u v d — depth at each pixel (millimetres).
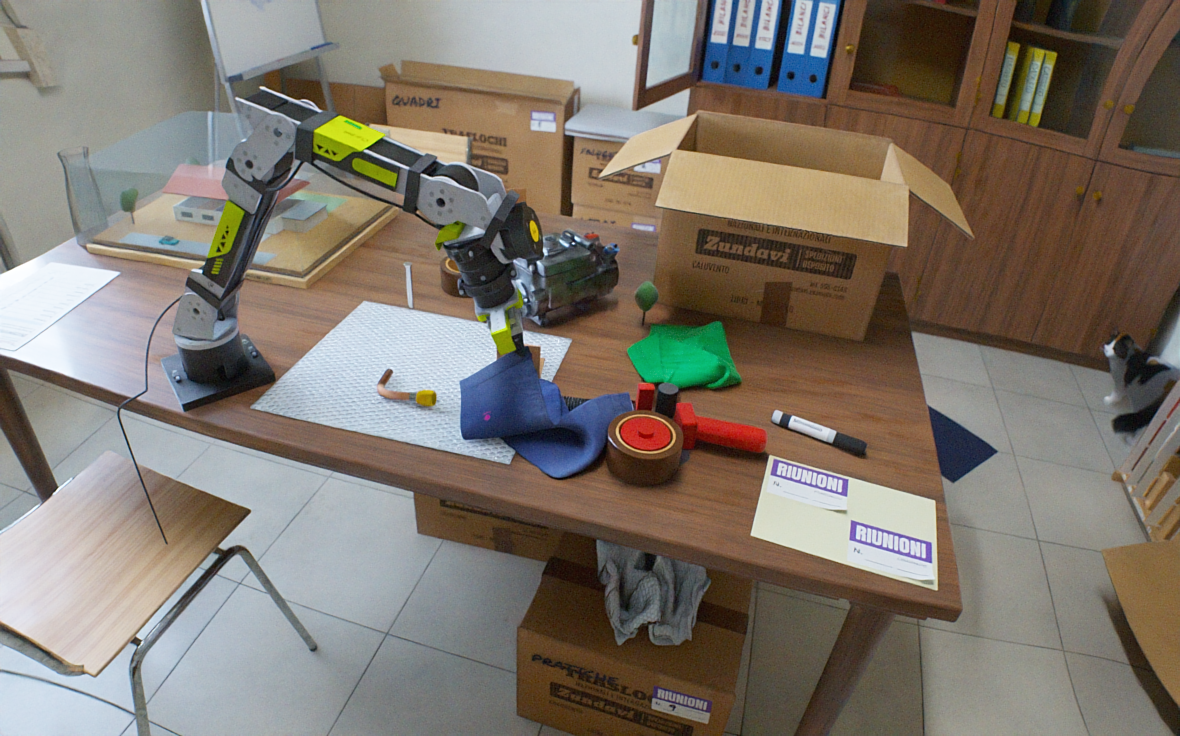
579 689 1312
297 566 1705
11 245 2149
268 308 1261
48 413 2077
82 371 1062
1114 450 2297
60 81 2311
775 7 2412
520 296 934
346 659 1507
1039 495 2090
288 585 1655
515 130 2918
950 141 2433
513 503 907
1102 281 2509
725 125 1453
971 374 2649
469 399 1012
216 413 1008
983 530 1957
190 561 1147
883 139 1386
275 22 2736
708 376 1133
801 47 2456
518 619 1627
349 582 1679
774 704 1487
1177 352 2505
